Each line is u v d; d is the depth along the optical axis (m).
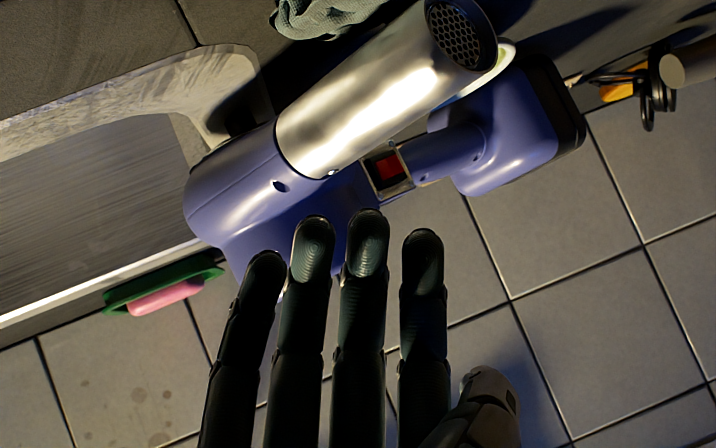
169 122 0.708
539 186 0.867
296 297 0.269
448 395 0.264
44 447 0.815
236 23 0.319
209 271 0.766
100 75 0.314
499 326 0.843
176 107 0.372
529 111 0.500
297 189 0.359
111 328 0.834
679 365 0.841
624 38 0.614
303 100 0.334
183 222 0.695
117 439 0.818
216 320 0.838
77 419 0.820
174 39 0.310
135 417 0.821
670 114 0.882
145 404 0.823
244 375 0.252
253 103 0.411
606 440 0.828
